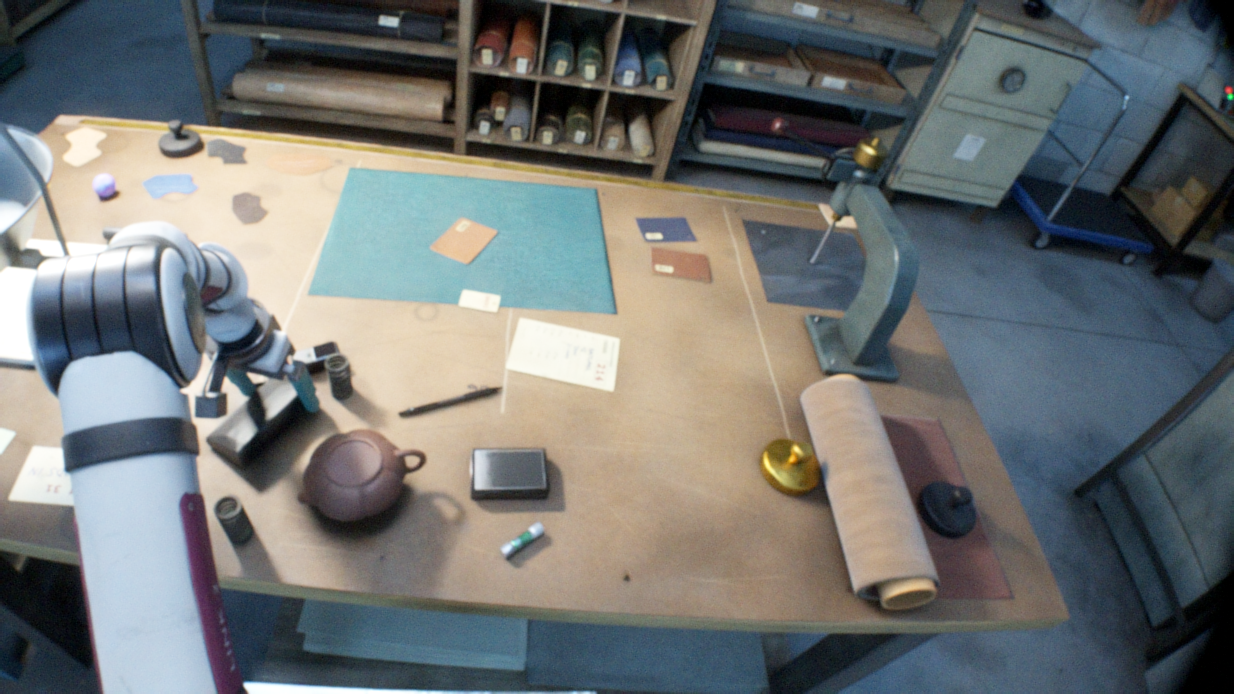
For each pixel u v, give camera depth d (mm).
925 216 2994
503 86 2710
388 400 797
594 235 1095
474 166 1199
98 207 979
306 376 694
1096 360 2410
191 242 396
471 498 714
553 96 2797
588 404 835
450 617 1179
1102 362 2407
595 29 2662
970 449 867
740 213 1208
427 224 1054
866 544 681
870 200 933
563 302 966
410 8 2568
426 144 2823
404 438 761
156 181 1041
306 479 643
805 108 2939
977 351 2339
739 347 950
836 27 2404
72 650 1152
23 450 670
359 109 2585
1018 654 1506
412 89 2679
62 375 254
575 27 2835
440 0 2549
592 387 857
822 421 807
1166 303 2819
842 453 763
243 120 2777
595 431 806
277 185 1078
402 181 1131
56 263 264
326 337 855
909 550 664
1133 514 1673
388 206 1075
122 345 259
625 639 1218
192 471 280
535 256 1034
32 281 257
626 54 2466
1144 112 2974
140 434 252
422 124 2632
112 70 2979
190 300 288
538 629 1210
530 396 832
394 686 1136
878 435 775
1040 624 702
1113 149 3152
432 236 1034
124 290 261
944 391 942
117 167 1059
